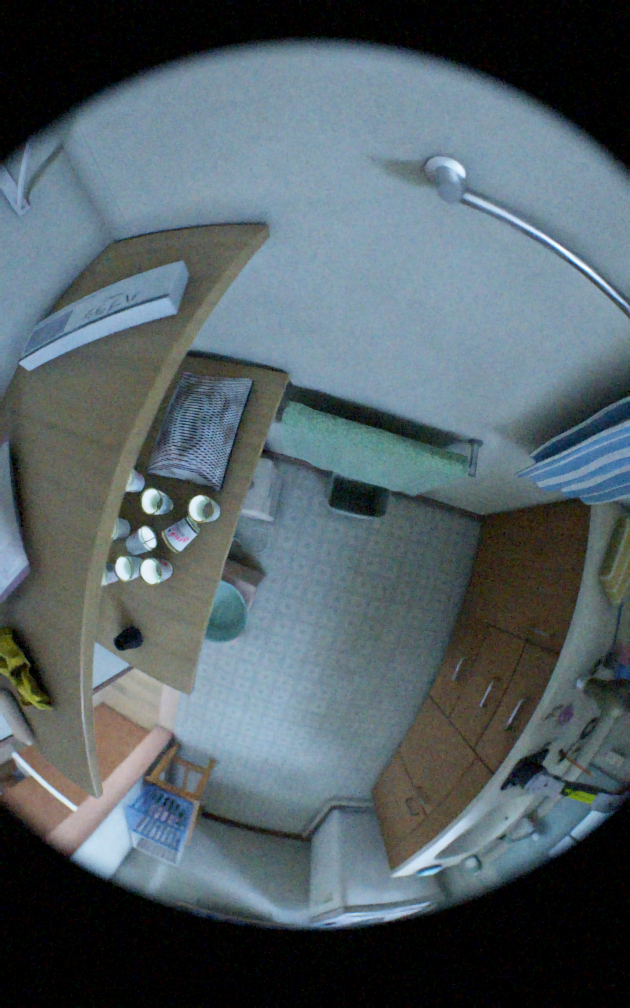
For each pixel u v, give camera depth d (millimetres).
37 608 141
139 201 174
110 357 182
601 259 94
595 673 388
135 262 211
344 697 1099
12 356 177
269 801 917
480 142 62
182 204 191
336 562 1232
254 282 329
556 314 197
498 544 991
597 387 247
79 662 134
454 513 1268
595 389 253
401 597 1197
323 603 1196
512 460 589
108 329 180
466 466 544
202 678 1114
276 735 1049
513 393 372
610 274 100
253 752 1018
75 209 135
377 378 493
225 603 995
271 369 572
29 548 151
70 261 189
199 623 457
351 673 1126
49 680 127
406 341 370
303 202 187
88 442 167
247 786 949
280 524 1265
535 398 354
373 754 1011
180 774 946
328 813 873
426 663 1126
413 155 103
